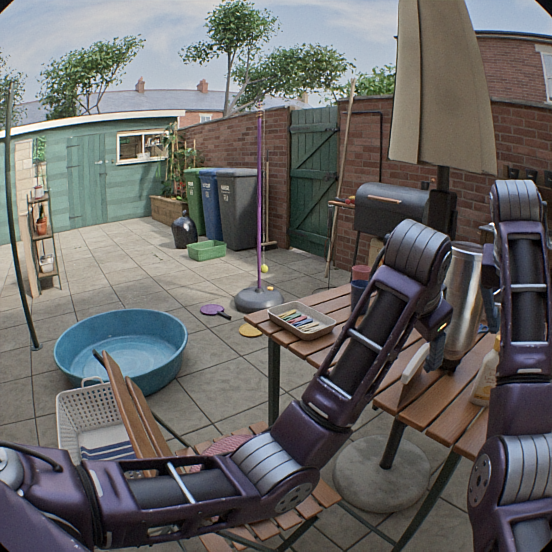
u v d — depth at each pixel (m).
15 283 3.322
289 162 4.204
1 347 2.008
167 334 2.295
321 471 1.305
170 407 1.685
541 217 0.305
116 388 0.574
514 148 2.002
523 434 0.227
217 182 4.425
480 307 0.661
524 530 0.144
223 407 1.714
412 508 1.052
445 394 0.682
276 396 1.157
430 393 0.692
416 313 0.371
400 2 0.684
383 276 0.365
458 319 0.676
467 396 0.664
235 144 5.081
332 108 3.458
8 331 2.255
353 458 1.293
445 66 0.640
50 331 2.340
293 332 0.960
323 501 0.706
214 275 3.633
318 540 0.961
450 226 0.867
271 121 4.289
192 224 4.575
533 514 0.153
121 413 0.512
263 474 0.332
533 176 1.825
